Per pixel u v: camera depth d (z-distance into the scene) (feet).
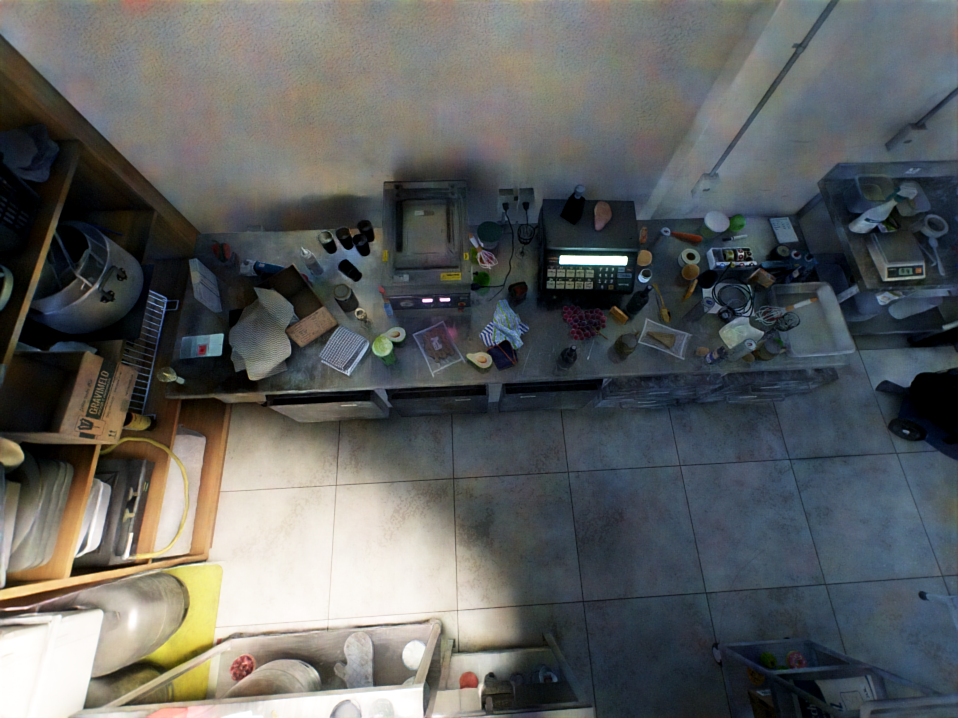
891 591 7.334
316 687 5.844
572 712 4.399
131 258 5.681
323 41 4.422
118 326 5.539
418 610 7.052
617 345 5.997
